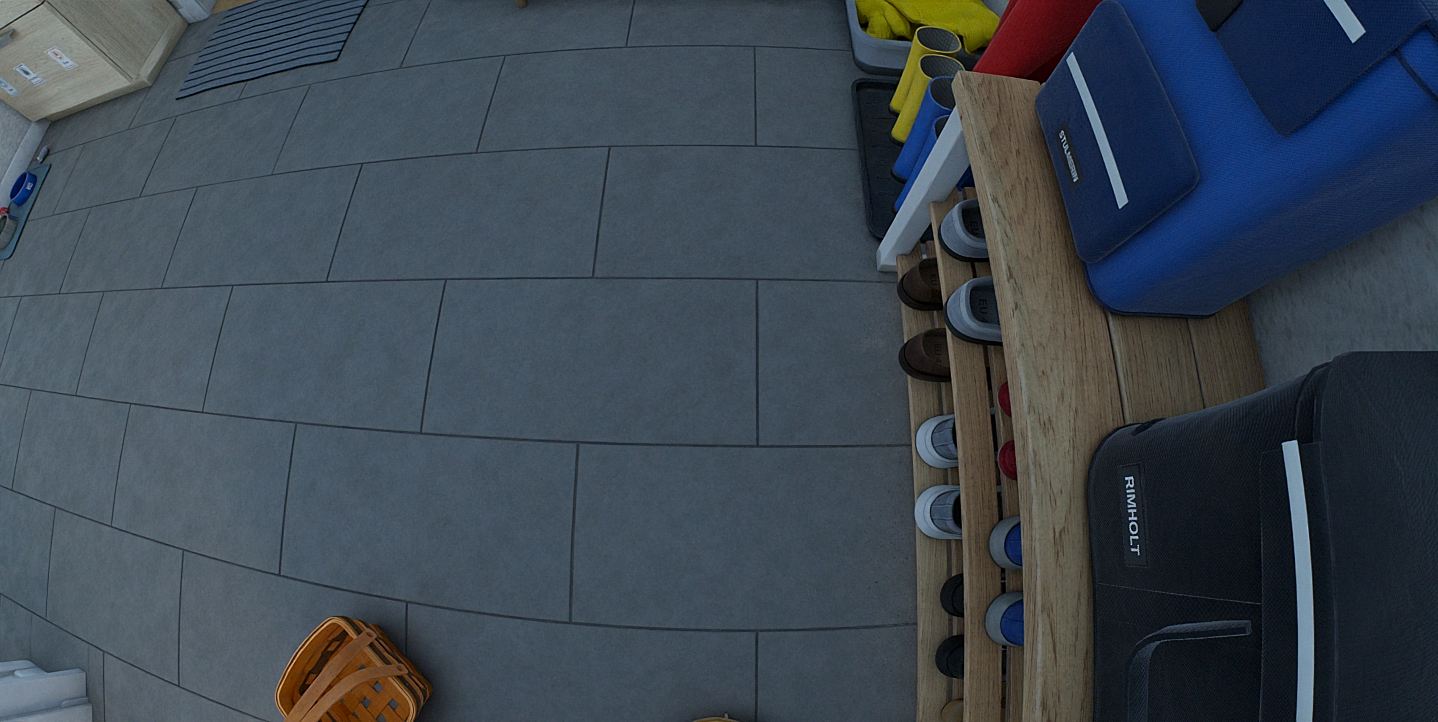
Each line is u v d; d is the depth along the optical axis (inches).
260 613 29.43
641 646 30.41
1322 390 7.79
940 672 27.44
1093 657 14.40
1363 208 9.40
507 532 32.40
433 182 40.60
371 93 44.02
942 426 29.37
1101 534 14.79
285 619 29.48
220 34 48.64
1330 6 6.88
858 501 33.46
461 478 33.38
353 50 46.18
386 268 38.12
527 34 45.99
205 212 40.06
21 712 18.37
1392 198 8.68
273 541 31.21
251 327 36.38
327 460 33.35
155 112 45.07
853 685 29.76
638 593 31.50
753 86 43.80
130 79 43.21
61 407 33.19
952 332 26.47
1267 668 7.51
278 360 35.56
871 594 31.61
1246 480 9.47
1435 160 6.99
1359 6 6.20
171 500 31.47
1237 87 10.46
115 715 24.83
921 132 34.62
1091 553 15.08
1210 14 10.31
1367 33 6.20
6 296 37.07
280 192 40.55
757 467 34.08
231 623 28.93
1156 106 12.80
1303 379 8.93
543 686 29.35
